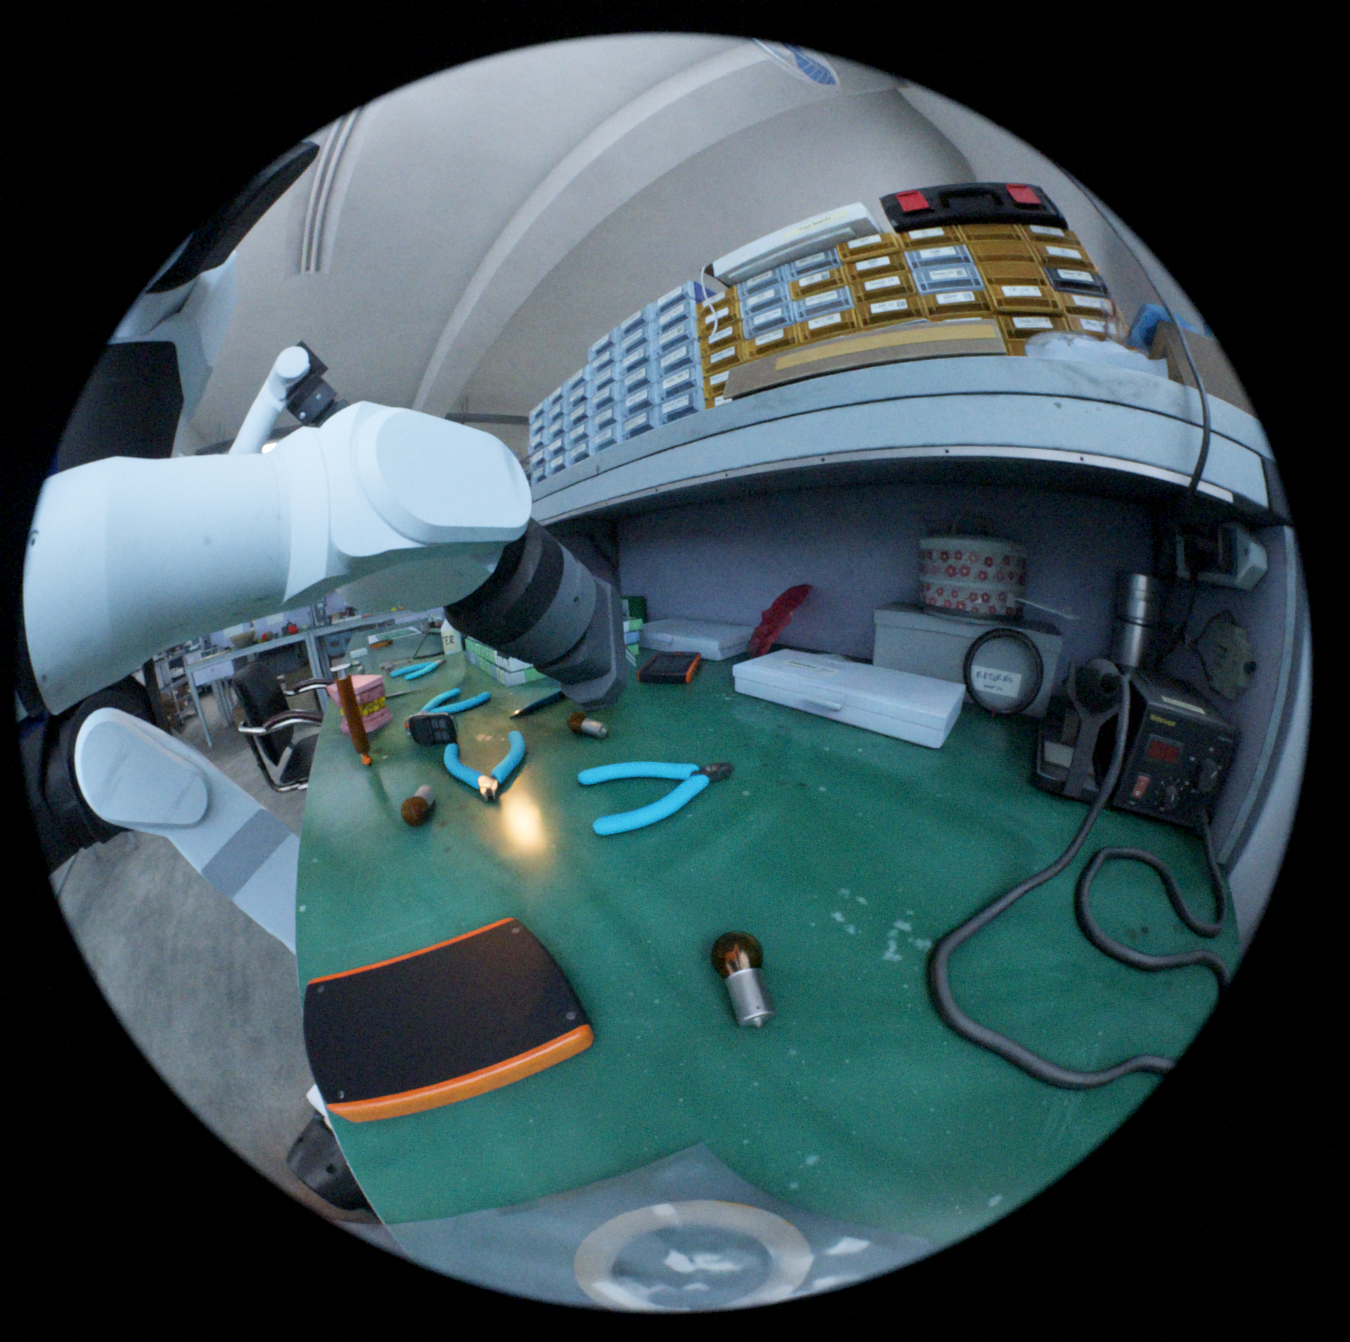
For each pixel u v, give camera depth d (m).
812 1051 0.096
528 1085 0.085
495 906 0.180
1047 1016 0.063
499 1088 0.081
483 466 0.154
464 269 1.385
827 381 0.236
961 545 0.348
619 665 0.327
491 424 4.478
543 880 0.202
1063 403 0.115
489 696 0.511
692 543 0.853
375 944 0.138
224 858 0.162
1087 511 0.285
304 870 0.175
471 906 0.178
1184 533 0.089
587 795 0.290
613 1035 0.112
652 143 0.466
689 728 0.401
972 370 0.154
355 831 0.227
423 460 0.118
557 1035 0.099
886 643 0.471
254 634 2.199
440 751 0.364
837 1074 0.083
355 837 0.221
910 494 0.489
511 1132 0.062
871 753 0.319
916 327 0.179
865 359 0.213
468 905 0.178
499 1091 0.079
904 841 0.206
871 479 0.494
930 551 0.394
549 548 0.226
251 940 0.593
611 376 0.694
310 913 0.143
